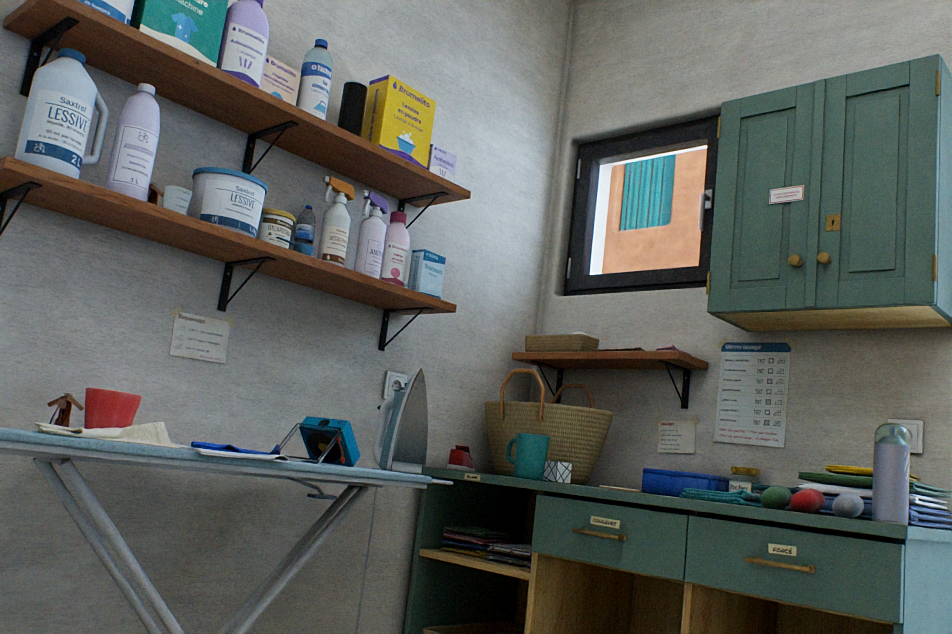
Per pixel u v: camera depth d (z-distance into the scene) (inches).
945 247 77.56
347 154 85.64
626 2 119.41
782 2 102.49
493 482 89.61
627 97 115.55
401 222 92.11
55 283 69.26
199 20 73.41
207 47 73.99
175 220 68.12
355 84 88.44
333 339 90.51
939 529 71.10
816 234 82.37
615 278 112.34
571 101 122.41
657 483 92.66
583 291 116.37
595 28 122.34
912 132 78.53
